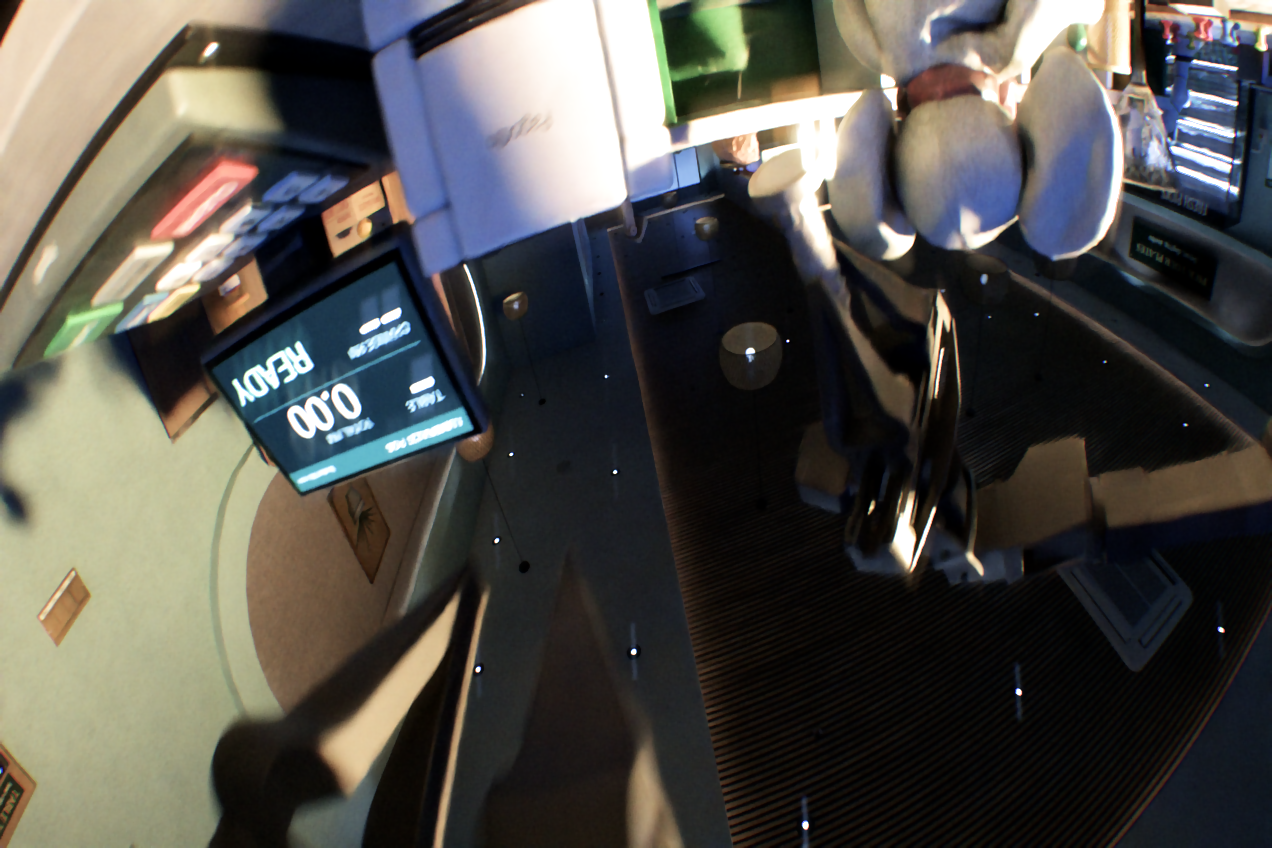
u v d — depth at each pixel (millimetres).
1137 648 1592
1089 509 193
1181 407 2609
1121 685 1562
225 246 228
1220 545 1617
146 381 1023
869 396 205
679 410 5024
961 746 1844
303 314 329
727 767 2246
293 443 406
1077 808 1303
